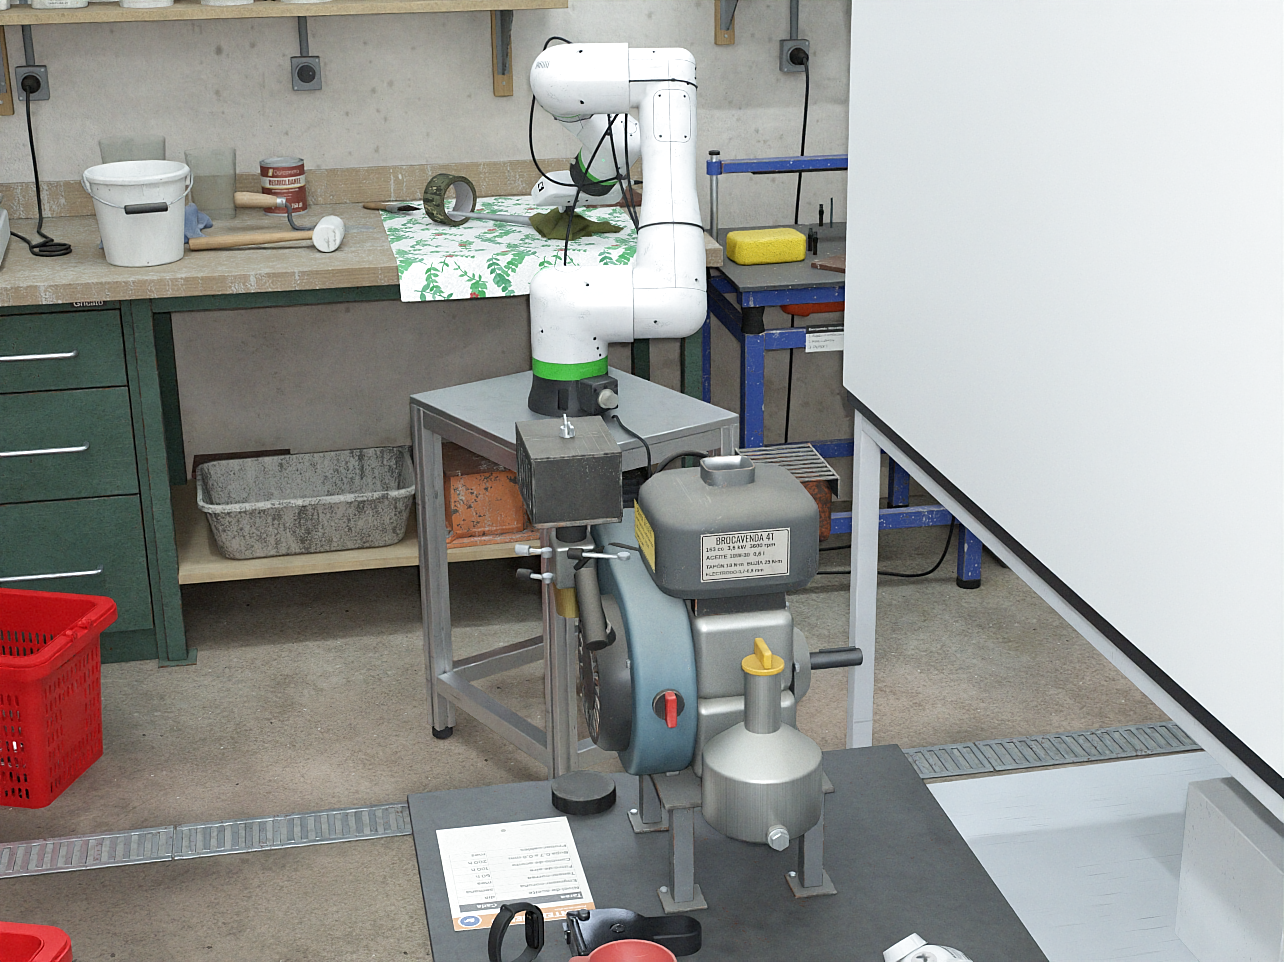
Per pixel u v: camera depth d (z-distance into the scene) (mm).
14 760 3451
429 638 3663
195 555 4120
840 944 1929
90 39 4254
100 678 3629
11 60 4236
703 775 1891
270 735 3750
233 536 4049
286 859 3303
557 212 4095
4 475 3872
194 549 4154
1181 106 1740
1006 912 1981
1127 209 1863
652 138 3371
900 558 4598
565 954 1917
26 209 4308
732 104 4586
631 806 2201
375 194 4450
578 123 3812
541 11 4426
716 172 4245
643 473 4556
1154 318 1826
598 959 1760
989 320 2233
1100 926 2664
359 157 4455
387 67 4400
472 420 3358
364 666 4049
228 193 4384
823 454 4808
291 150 4419
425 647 3674
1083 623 2083
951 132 2302
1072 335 2011
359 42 4369
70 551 3951
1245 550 1692
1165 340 1808
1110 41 1868
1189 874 2586
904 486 4874
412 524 4285
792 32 4536
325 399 4629
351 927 3099
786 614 1941
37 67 4218
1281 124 1576
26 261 3898
